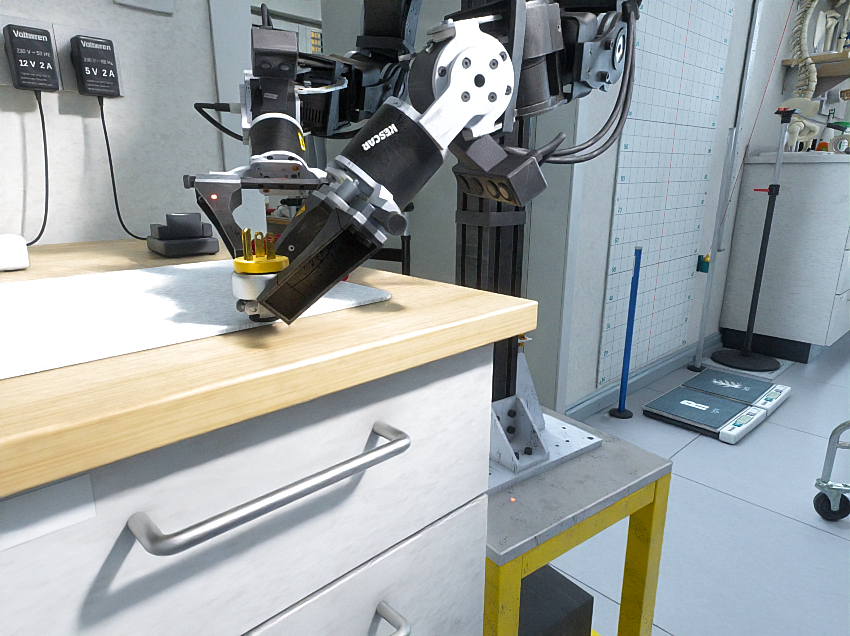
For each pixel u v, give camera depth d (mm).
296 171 571
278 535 361
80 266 611
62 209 808
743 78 2387
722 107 2327
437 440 452
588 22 459
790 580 1229
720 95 2264
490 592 593
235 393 290
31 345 330
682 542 1345
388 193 354
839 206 2393
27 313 402
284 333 369
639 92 1829
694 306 2551
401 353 367
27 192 777
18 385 280
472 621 540
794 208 2506
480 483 506
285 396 312
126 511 291
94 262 637
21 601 266
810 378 2412
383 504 423
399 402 414
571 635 808
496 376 737
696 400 2066
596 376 2033
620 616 825
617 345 2076
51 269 591
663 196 2096
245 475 335
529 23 407
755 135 2647
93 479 277
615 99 1758
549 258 1774
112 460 255
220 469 323
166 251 664
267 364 311
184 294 465
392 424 413
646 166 1960
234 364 311
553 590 835
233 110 603
